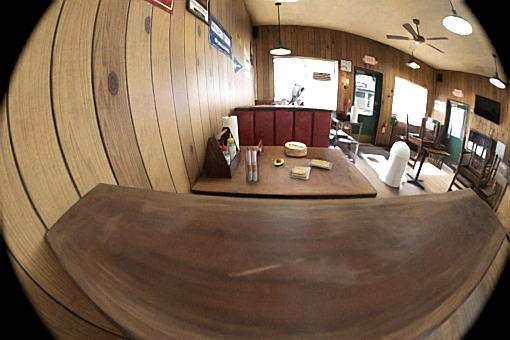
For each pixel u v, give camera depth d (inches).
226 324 3.38
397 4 29.82
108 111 12.00
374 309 3.05
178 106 27.18
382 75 111.05
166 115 23.85
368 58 105.22
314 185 32.81
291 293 4.39
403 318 2.15
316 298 4.07
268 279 4.97
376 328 2.36
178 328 2.95
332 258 5.49
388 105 124.21
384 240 5.67
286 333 3.07
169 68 22.05
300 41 111.29
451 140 86.48
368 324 2.63
